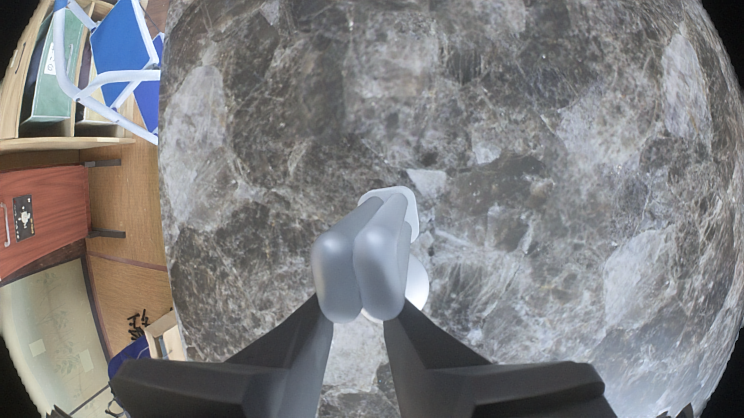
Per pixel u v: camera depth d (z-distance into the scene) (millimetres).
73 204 1031
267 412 53
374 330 245
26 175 689
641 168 198
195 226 256
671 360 210
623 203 204
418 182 225
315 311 94
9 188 579
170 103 245
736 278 183
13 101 495
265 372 53
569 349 225
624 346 217
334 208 236
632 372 218
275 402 57
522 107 207
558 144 207
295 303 252
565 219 213
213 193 249
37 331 899
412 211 186
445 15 205
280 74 228
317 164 233
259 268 252
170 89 243
